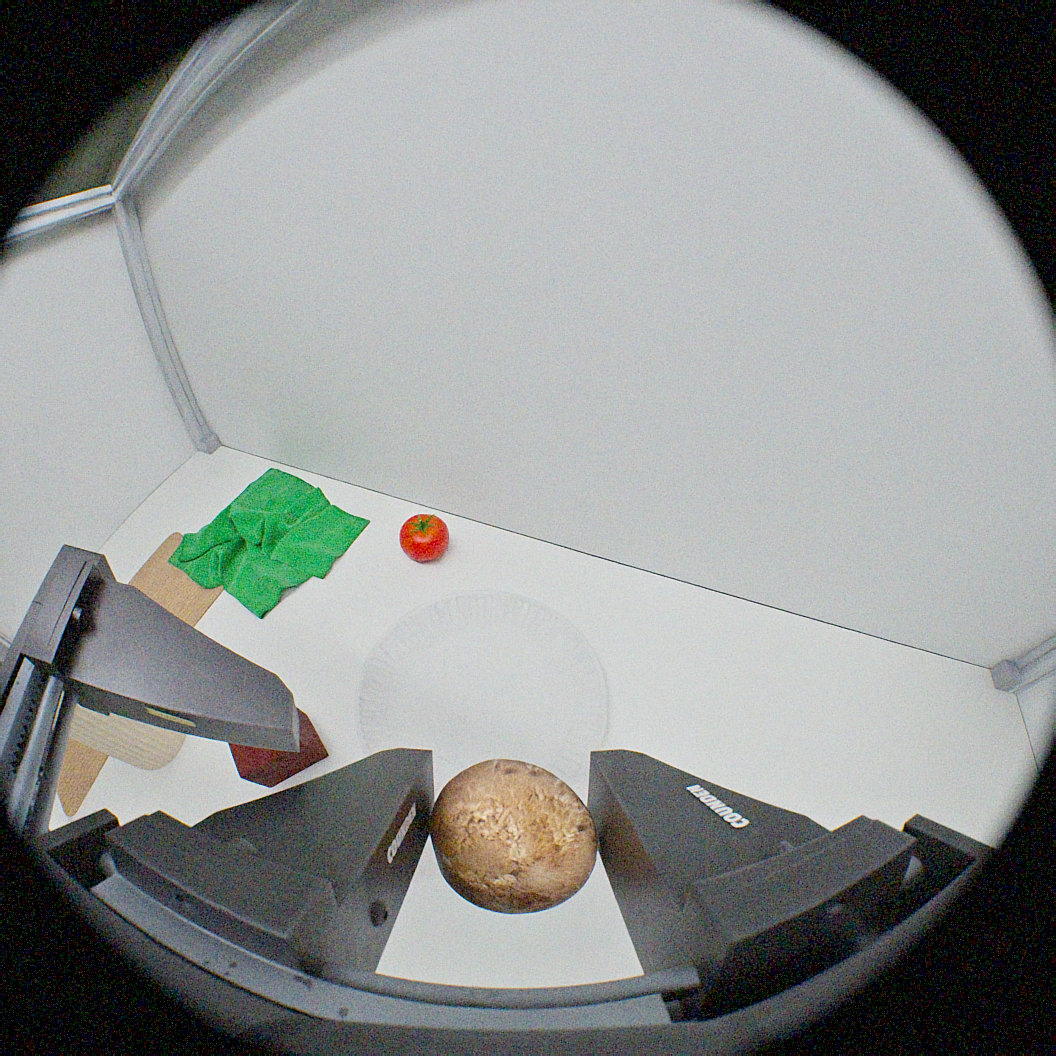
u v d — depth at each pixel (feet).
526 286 0.843
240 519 1.443
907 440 0.600
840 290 0.497
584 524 1.350
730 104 0.320
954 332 0.356
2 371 0.590
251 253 1.007
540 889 0.201
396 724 0.995
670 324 0.768
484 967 0.481
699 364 0.803
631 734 0.960
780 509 0.953
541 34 0.311
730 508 1.038
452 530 1.559
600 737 0.911
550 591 1.334
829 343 0.594
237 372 1.576
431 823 0.263
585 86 0.402
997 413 0.363
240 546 1.489
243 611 1.273
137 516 1.751
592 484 1.212
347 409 1.437
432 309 0.987
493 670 1.125
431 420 1.302
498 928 0.573
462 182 0.676
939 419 0.503
